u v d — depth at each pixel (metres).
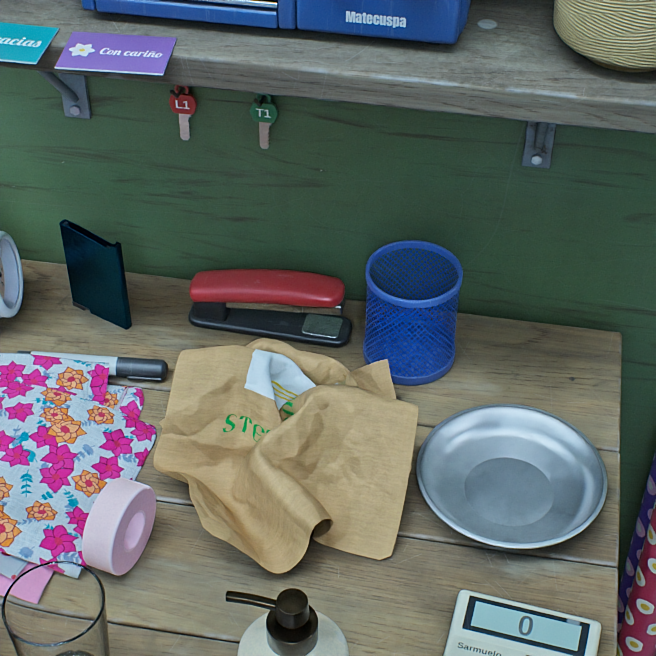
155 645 0.925
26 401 1.069
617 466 1.053
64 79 1.101
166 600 0.953
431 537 0.999
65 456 1.032
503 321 1.182
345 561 0.980
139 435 1.069
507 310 1.193
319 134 1.098
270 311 1.178
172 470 1.016
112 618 0.942
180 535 0.998
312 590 0.961
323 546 0.991
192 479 0.976
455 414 1.059
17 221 1.227
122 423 1.074
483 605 0.926
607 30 0.789
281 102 1.083
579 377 1.129
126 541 0.968
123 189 1.177
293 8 0.830
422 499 1.026
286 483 0.958
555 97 0.805
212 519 0.938
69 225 1.135
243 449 1.030
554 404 1.104
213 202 1.169
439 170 1.101
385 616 0.944
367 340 1.123
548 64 0.828
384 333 1.164
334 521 1.001
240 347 1.020
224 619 0.941
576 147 1.061
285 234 1.179
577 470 1.037
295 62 0.828
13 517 0.975
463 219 1.132
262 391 1.004
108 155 1.154
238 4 0.842
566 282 1.159
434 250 1.110
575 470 1.038
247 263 1.211
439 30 0.822
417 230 1.149
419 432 1.079
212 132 1.117
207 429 1.009
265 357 1.016
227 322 1.166
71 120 1.135
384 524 0.990
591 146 1.058
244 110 1.095
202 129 1.116
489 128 1.064
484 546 0.993
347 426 0.999
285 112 1.089
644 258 1.125
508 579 0.969
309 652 0.760
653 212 1.091
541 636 0.911
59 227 1.223
